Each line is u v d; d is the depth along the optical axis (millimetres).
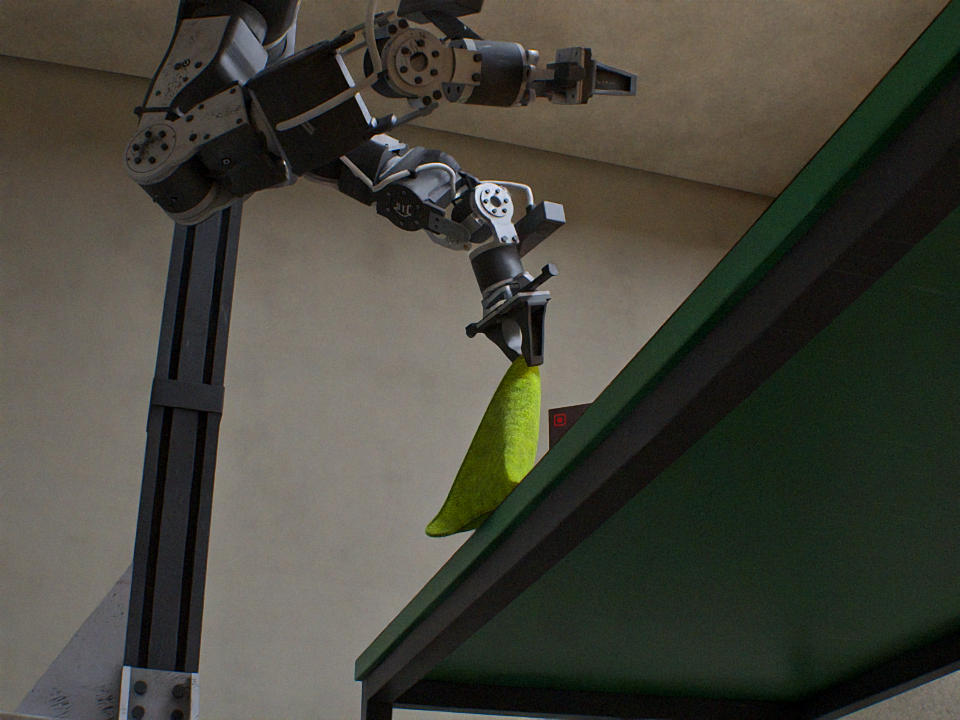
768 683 2016
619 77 1105
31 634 2127
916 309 942
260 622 2262
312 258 2612
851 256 801
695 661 1878
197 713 972
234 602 2263
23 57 2608
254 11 1142
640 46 2593
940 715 2195
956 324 962
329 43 1065
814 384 1055
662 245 2898
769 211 881
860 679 1977
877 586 1557
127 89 2652
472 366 2616
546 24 2538
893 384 1054
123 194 2544
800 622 1696
